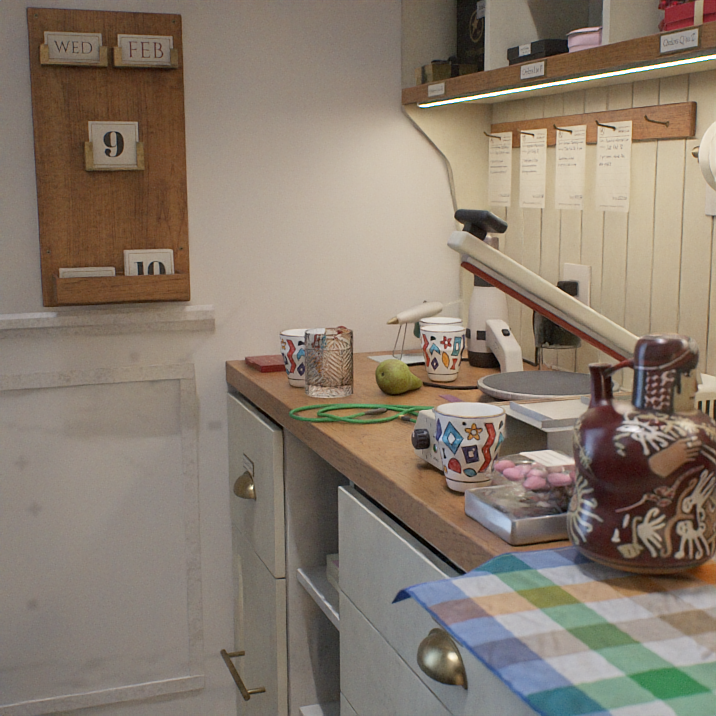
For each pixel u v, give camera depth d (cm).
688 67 148.1
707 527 90.9
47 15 187.4
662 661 77.1
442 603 87.9
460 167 216.7
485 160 218.3
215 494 212.5
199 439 209.7
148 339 203.4
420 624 119.0
